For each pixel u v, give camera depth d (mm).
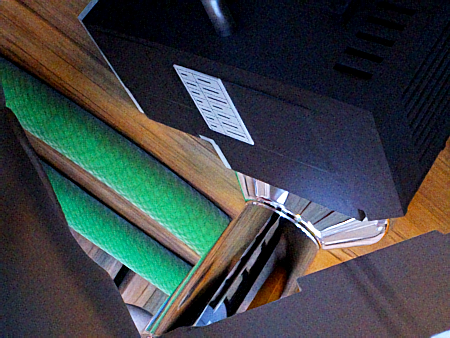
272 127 166
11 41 332
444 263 97
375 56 146
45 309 74
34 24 304
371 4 152
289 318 94
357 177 167
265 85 152
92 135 349
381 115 145
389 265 99
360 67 145
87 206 467
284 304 97
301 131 161
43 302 74
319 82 146
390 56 145
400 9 151
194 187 372
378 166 158
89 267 84
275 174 188
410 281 95
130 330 79
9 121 107
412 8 149
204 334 95
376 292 94
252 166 191
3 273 75
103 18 167
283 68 149
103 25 166
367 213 180
